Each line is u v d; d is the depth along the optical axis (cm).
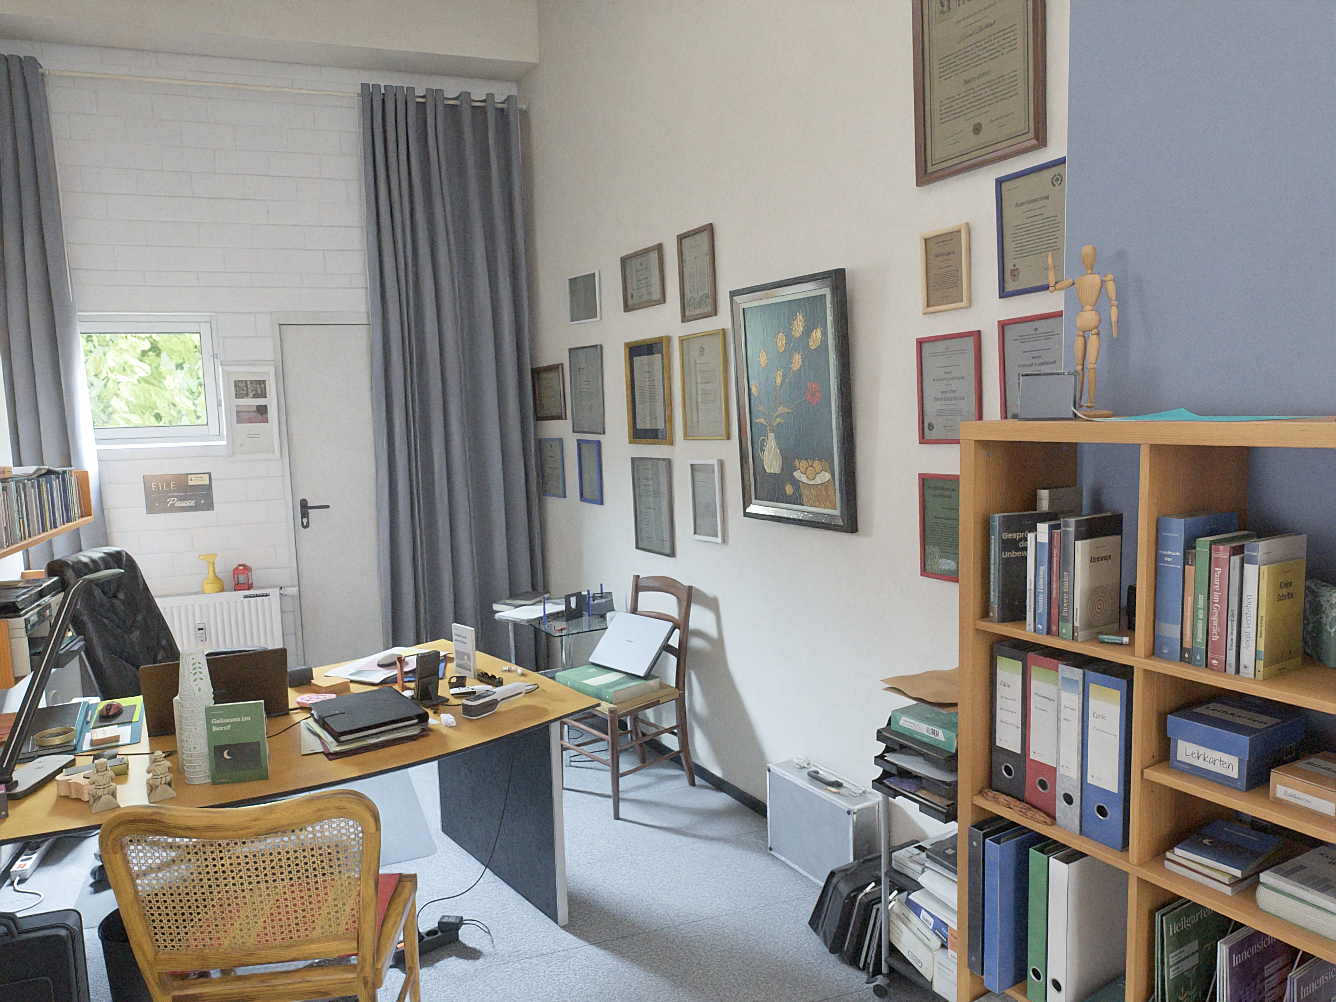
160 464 482.9
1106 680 167.1
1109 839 169.3
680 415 402.1
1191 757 156.9
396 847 354.1
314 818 186.5
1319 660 152.8
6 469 296.6
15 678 286.7
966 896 195.8
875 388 298.4
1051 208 237.0
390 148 485.9
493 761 323.2
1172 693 163.9
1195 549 154.1
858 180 297.2
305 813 185.7
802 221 322.4
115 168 463.8
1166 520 155.0
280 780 233.8
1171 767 160.1
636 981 267.7
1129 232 189.5
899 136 280.7
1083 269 199.0
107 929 250.3
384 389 496.8
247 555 500.7
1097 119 193.5
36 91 433.6
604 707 372.3
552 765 290.2
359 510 518.5
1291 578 146.8
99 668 330.7
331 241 499.2
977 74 253.3
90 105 457.5
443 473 509.9
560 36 471.4
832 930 272.7
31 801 225.3
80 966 254.5
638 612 418.6
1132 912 164.0
